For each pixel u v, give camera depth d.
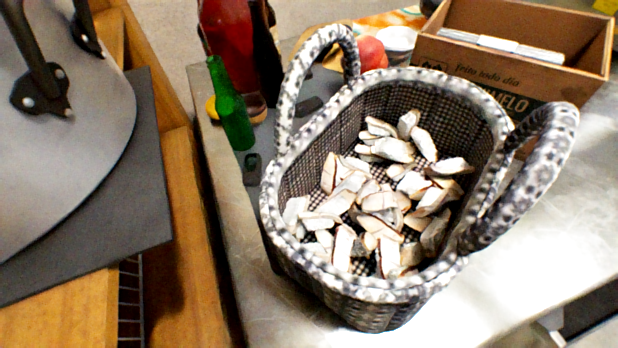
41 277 0.273
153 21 0.778
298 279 0.370
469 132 0.468
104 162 0.330
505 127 0.376
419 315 0.388
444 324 0.380
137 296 0.629
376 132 0.531
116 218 0.307
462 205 0.416
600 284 0.399
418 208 0.417
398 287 0.256
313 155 0.439
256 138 0.602
